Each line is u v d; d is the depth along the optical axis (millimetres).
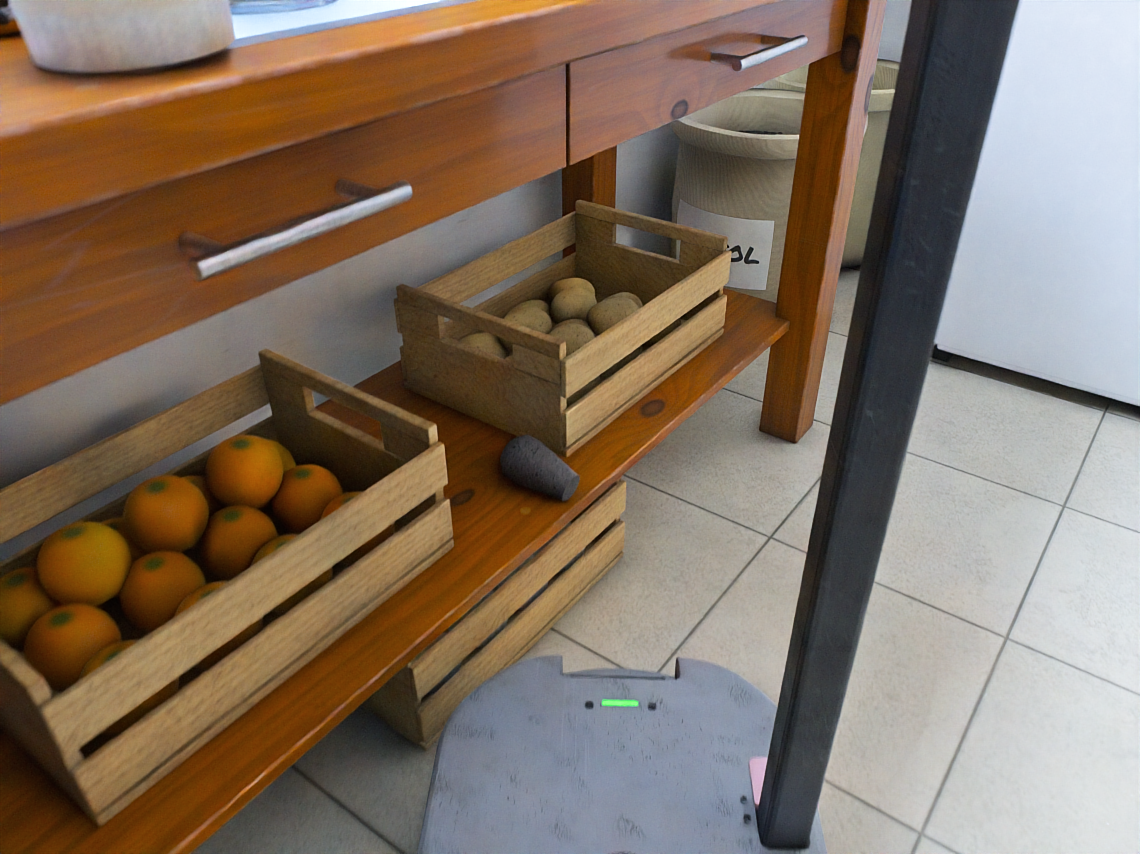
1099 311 1498
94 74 426
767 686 1071
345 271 1260
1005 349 1622
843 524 540
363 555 880
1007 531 1308
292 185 537
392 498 839
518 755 805
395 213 613
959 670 1091
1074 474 1424
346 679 803
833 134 1217
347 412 1172
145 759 698
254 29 503
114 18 410
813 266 1325
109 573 783
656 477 1418
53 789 711
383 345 1372
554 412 1062
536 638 1125
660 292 1375
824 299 1361
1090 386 1562
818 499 567
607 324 1238
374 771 975
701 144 1612
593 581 1208
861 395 490
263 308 1166
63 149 373
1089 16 1323
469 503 1013
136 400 1061
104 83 413
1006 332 1607
